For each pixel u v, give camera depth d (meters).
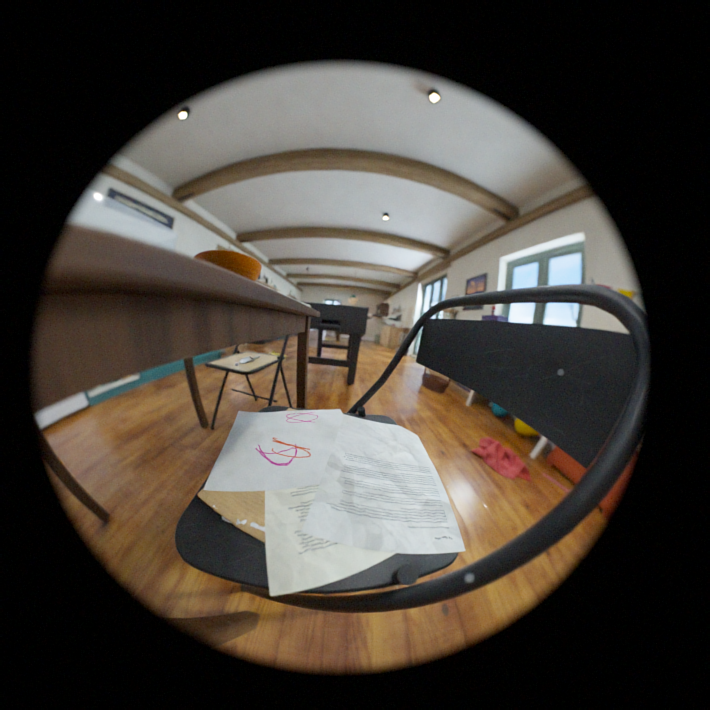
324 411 0.396
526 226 0.734
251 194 1.336
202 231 1.563
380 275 4.857
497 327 0.159
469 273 1.898
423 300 3.916
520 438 0.801
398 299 5.664
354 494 0.179
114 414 0.498
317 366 2.340
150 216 0.696
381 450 0.273
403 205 1.501
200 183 0.796
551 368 0.082
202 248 1.711
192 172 0.654
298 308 0.312
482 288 1.656
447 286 2.558
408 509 0.156
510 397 0.132
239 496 0.146
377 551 0.105
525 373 0.114
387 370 0.379
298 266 4.663
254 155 0.722
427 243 2.318
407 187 1.156
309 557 0.094
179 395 0.982
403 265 3.670
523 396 0.113
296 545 0.104
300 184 1.271
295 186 1.301
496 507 0.372
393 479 0.208
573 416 0.053
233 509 0.127
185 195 0.867
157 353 0.076
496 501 0.399
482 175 0.607
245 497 0.148
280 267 4.744
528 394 0.107
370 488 0.190
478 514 0.370
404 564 0.088
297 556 0.093
